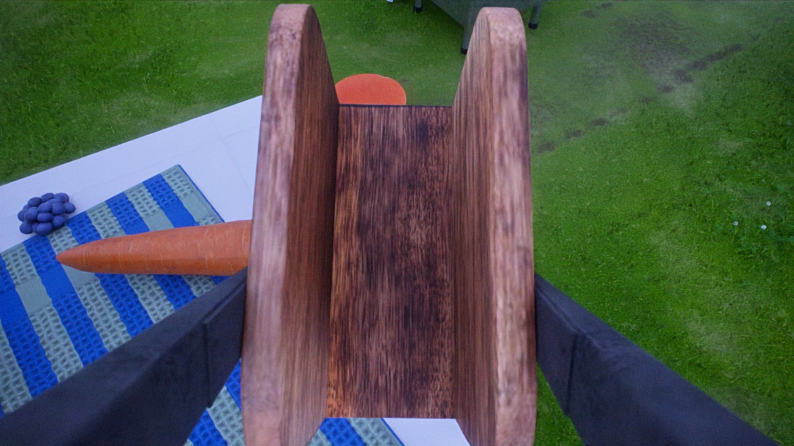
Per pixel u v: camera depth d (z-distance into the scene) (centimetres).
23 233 51.4
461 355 23.6
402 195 28.2
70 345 44.9
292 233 16.6
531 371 15.3
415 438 41.0
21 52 197.1
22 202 55.1
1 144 166.3
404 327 26.7
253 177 58.0
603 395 10.9
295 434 17.7
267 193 16.0
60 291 48.2
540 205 154.4
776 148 171.5
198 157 59.7
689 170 163.6
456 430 41.4
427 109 29.3
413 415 25.8
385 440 40.5
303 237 18.5
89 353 44.5
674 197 157.3
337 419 41.5
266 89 16.8
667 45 207.6
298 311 17.8
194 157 59.7
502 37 17.4
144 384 9.5
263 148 16.3
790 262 143.2
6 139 167.8
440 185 28.3
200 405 12.3
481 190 18.8
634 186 159.8
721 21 219.4
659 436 8.6
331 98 25.7
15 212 54.3
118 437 8.6
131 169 58.4
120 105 179.1
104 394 8.7
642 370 10.3
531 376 15.3
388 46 203.3
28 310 47.0
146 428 9.6
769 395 119.8
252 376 14.9
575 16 219.8
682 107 181.0
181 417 11.2
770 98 187.8
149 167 58.6
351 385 26.0
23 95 181.5
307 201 19.3
